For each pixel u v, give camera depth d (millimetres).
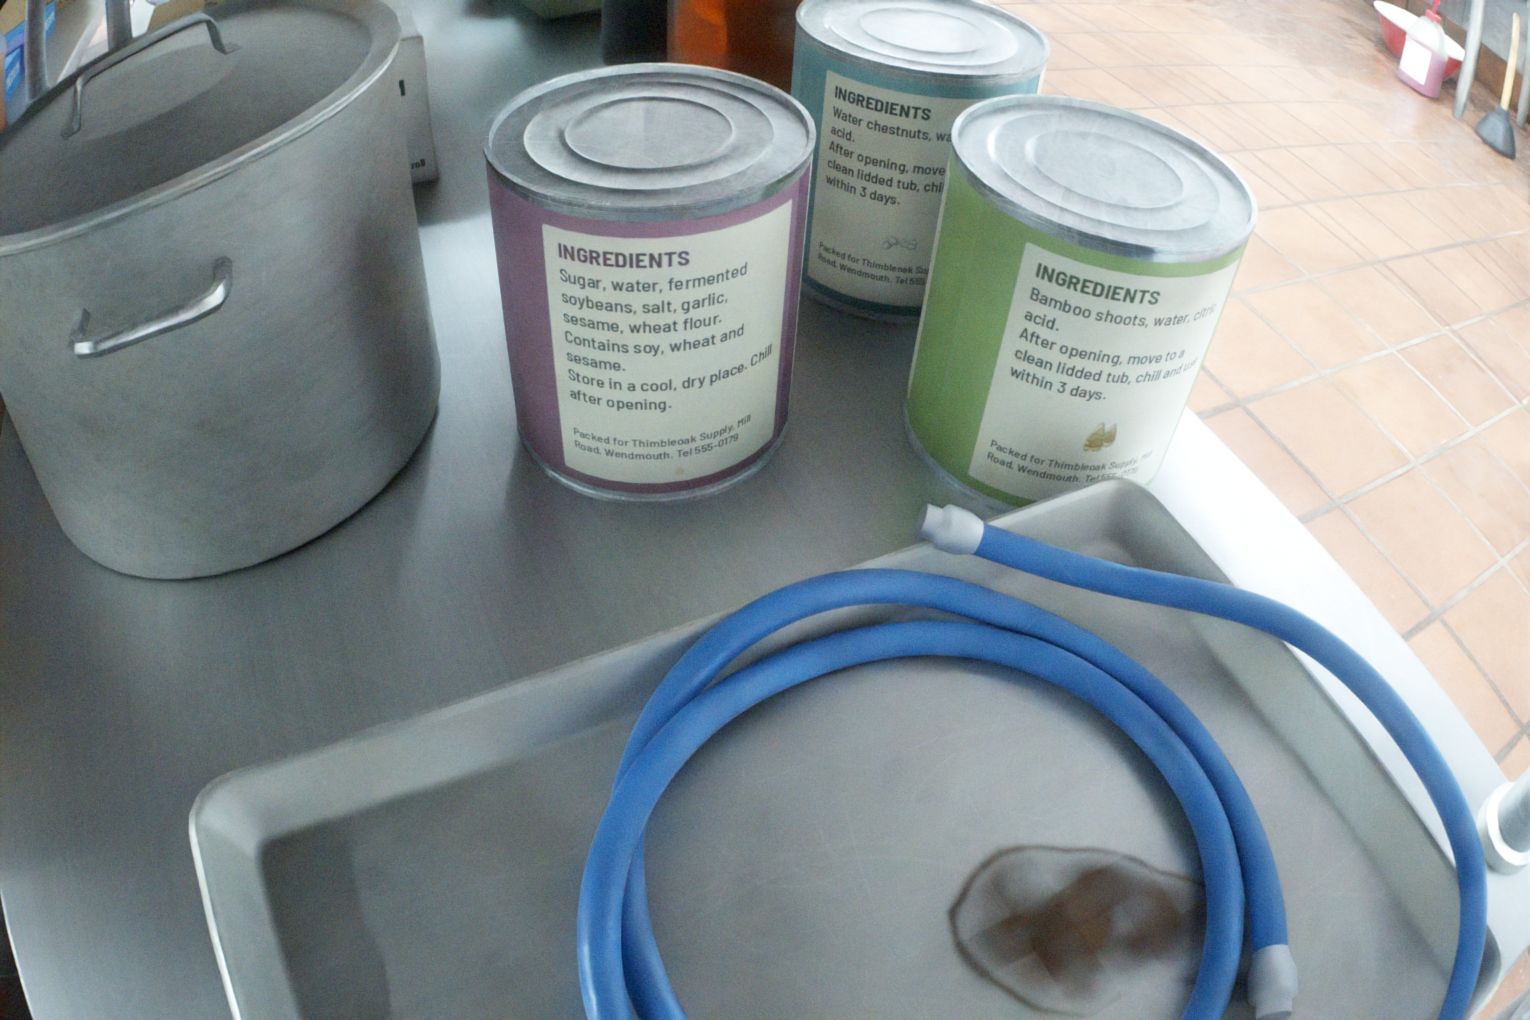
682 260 443
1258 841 369
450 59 951
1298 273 1249
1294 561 549
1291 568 545
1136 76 1669
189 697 446
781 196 452
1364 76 1944
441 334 640
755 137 476
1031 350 484
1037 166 474
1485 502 971
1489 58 2184
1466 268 1349
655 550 529
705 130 479
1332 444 1012
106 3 959
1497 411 1093
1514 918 386
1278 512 575
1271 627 425
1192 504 575
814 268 668
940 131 568
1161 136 520
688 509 549
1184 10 2025
